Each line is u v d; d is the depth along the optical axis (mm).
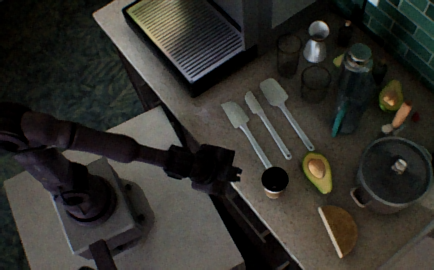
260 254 1858
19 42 2672
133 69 1655
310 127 1267
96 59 2557
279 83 1335
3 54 2644
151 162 793
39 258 1234
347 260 1104
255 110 1290
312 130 1263
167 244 1225
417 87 1293
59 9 2755
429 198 1151
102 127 2364
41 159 781
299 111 1291
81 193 949
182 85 1318
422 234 1111
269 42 1339
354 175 1197
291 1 1246
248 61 1349
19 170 2299
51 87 2503
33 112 699
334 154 1227
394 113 1264
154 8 1400
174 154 813
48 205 1300
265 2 1162
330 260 1108
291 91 1321
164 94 1352
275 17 1254
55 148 820
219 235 1224
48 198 1310
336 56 1360
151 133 1372
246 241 2052
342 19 1419
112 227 1076
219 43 1320
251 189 1205
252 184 1211
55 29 2686
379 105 1244
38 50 2629
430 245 1227
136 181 1310
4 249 2122
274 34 1321
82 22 2689
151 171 1320
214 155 883
